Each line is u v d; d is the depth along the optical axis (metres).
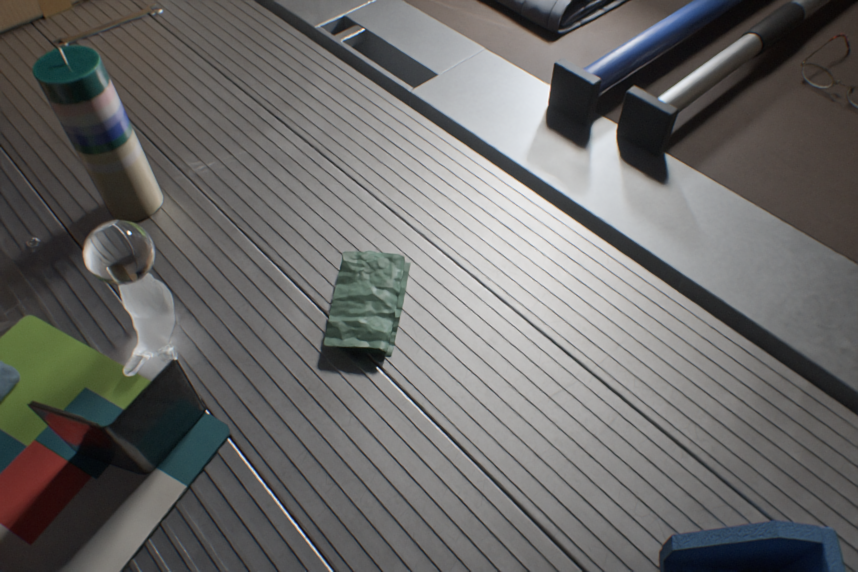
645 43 0.941
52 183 0.852
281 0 1.125
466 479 0.604
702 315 0.714
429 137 0.901
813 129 0.903
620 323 0.707
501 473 0.607
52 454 0.617
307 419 0.643
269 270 0.759
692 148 0.881
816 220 0.798
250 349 0.691
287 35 1.060
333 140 0.899
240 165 0.870
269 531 0.577
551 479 0.603
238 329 0.709
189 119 0.930
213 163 0.873
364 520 0.582
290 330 0.707
